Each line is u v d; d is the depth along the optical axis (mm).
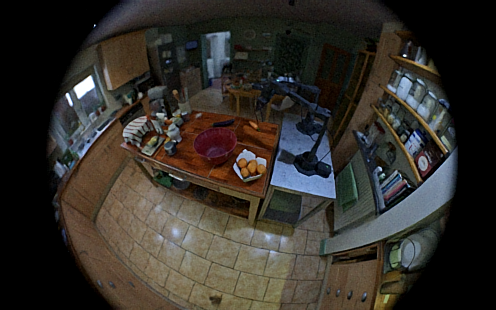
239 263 1159
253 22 2153
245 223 1483
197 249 1214
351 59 1997
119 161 1637
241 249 1271
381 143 921
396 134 565
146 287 621
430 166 238
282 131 1209
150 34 1464
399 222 381
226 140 969
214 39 3724
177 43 2427
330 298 617
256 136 1117
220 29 2402
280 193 1496
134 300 307
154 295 571
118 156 1603
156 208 1460
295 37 2247
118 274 468
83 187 820
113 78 1112
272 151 1015
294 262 1167
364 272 490
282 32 2225
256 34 2422
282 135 1171
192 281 936
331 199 813
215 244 1284
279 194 1488
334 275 810
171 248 1158
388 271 304
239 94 2250
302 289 919
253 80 2646
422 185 275
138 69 1573
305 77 3013
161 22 1260
